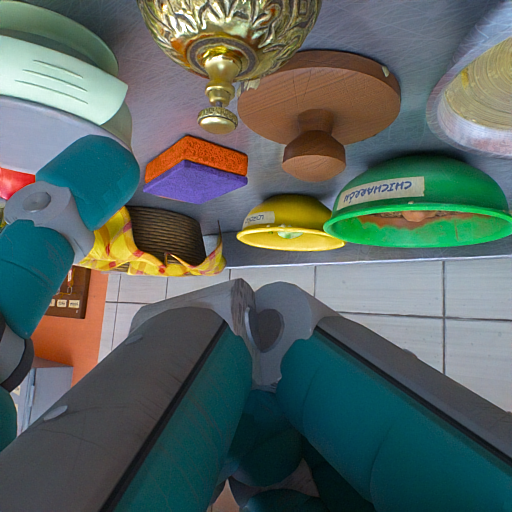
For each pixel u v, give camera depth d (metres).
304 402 0.059
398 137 0.361
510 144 0.272
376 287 0.622
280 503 0.077
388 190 0.360
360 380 0.054
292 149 0.284
